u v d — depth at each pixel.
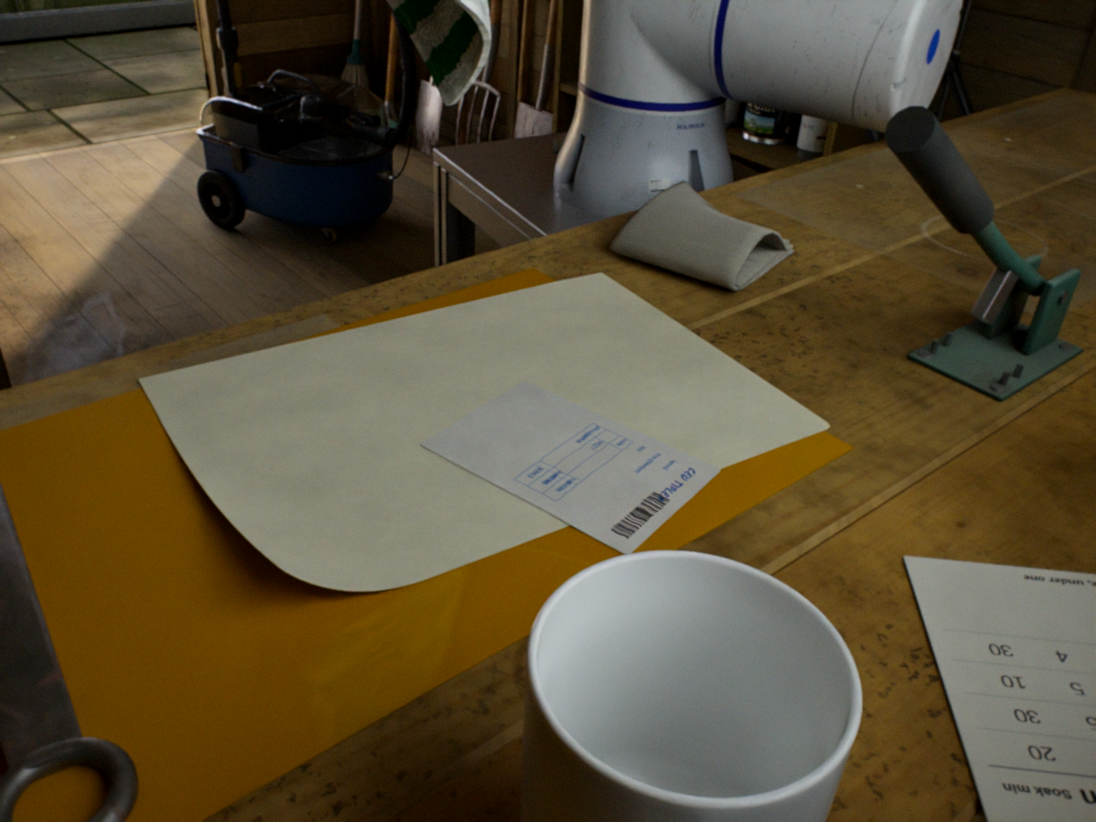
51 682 0.336
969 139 0.950
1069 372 0.571
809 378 0.551
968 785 0.329
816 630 0.258
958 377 0.554
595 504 0.443
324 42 3.715
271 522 0.418
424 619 0.380
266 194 2.661
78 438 0.469
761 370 0.556
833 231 0.736
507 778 0.323
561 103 2.566
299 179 2.590
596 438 0.487
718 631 0.283
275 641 0.367
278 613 0.379
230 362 0.533
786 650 0.269
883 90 0.837
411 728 0.338
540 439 0.484
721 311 0.616
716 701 0.296
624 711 0.304
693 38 0.912
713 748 0.306
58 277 2.505
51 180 3.062
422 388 0.520
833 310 0.625
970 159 0.898
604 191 1.017
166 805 0.308
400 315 0.589
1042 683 0.367
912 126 0.405
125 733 0.330
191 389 0.509
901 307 0.633
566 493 0.449
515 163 1.156
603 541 0.423
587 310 0.605
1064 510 0.459
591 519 0.434
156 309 2.387
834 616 0.393
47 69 4.104
